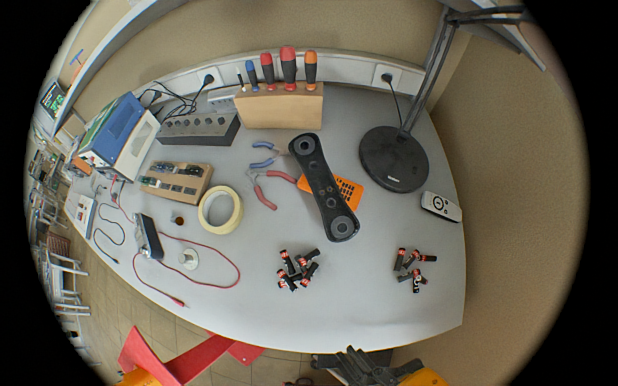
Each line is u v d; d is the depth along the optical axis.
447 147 0.467
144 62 0.350
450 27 0.211
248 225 0.336
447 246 0.297
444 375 0.170
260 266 0.301
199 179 0.355
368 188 0.365
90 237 0.289
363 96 0.504
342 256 0.307
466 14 0.068
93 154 0.215
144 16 0.090
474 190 0.336
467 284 0.289
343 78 0.448
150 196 0.367
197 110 0.508
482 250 0.271
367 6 0.260
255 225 0.336
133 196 0.368
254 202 0.357
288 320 0.255
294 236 0.326
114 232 0.312
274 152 0.410
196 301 0.261
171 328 0.731
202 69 0.405
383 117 0.461
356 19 0.305
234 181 0.379
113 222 0.323
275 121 0.417
